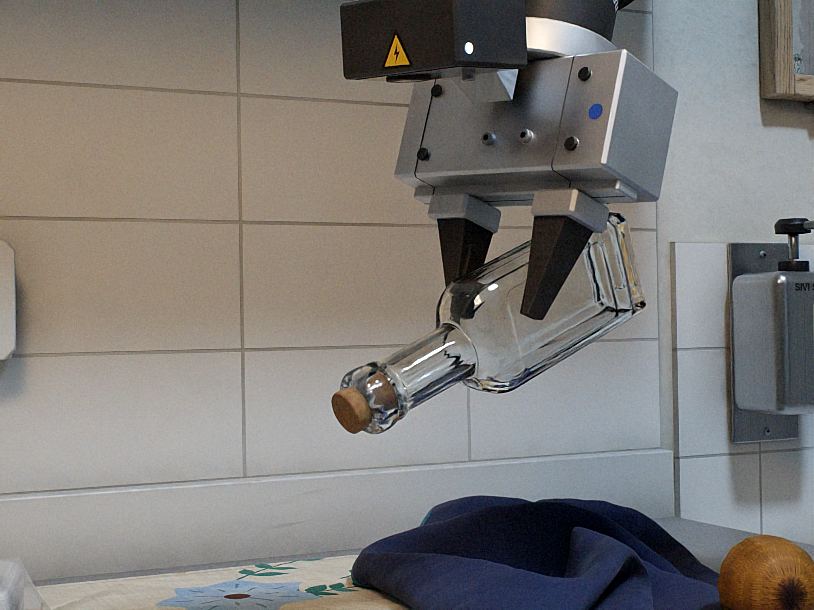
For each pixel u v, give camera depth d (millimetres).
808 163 1279
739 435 1219
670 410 1200
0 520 913
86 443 958
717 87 1231
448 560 792
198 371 996
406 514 1051
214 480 999
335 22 1051
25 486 938
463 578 765
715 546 1013
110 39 971
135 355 975
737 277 1206
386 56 534
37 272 945
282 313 1027
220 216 1006
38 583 912
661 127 567
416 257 1079
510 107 579
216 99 1006
